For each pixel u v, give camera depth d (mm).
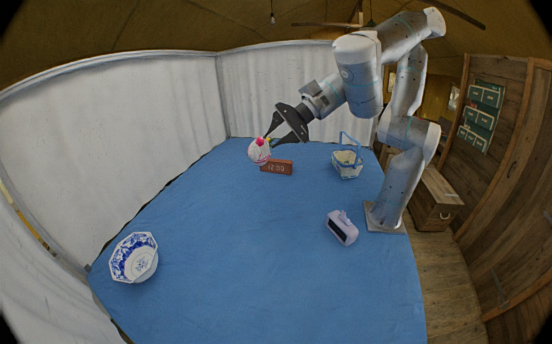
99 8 369
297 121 447
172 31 1327
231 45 2738
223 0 1218
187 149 1063
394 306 313
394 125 408
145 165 736
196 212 708
